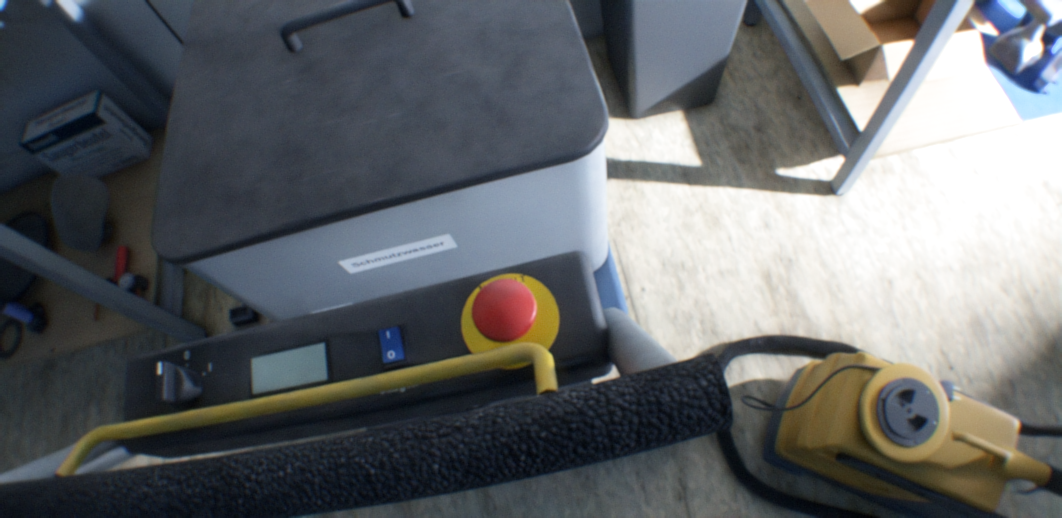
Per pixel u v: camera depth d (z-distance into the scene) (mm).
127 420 370
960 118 1187
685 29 1184
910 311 1198
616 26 1281
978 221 1260
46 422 1338
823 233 1304
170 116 609
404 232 586
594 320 364
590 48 1616
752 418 1157
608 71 1573
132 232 1341
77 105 1245
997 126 1166
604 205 664
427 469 208
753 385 1185
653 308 1284
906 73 925
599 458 212
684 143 1449
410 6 607
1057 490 689
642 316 1280
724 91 1503
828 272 1264
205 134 586
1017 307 1158
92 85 1304
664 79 1344
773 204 1351
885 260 1256
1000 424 773
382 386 291
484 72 566
